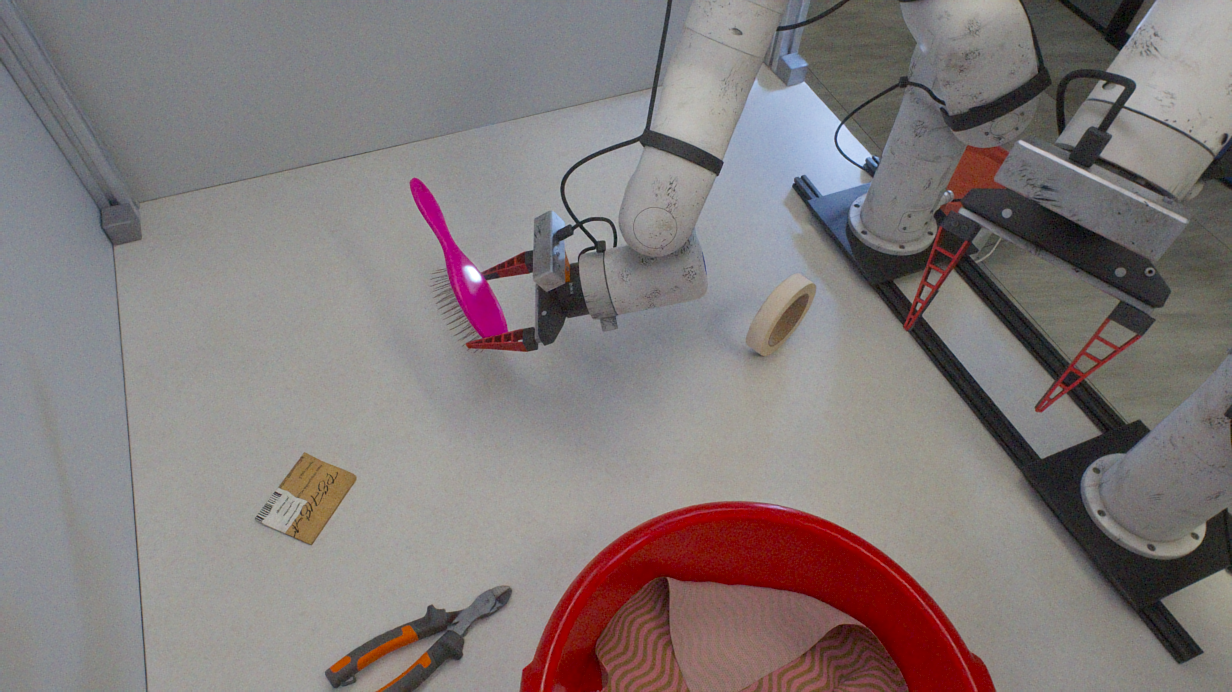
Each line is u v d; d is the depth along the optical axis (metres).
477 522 0.902
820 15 0.779
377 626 0.830
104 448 0.870
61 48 0.992
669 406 1.004
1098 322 2.295
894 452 0.977
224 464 0.934
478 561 0.875
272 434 0.960
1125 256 0.475
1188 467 0.790
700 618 0.817
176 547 0.873
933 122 0.998
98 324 0.973
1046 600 0.873
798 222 1.211
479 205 1.208
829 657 0.808
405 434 0.967
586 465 0.950
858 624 0.770
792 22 1.362
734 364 1.047
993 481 0.958
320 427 0.968
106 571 0.780
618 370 1.035
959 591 0.875
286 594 0.846
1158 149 0.445
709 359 1.051
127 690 0.747
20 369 0.736
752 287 1.129
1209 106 0.436
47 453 0.736
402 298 1.094
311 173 1.236
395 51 1.161
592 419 0.989
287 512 0.897
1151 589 0.858
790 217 1.217
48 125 1.014
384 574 0.863
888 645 0.771
